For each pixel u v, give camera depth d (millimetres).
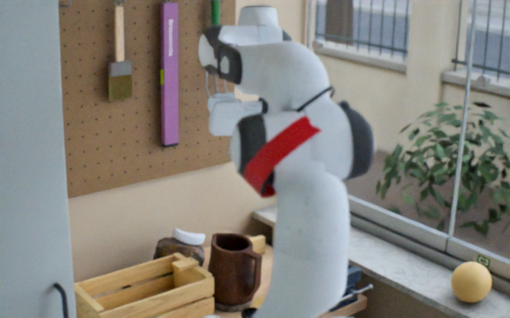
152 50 1895
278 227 1017
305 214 981
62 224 1395
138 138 1935
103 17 1780
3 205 1305
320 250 989
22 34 1249
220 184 2181
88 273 1960
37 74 1286
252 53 1204
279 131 1035
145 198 2020
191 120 2032
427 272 1888
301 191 986
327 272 1002
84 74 1787
